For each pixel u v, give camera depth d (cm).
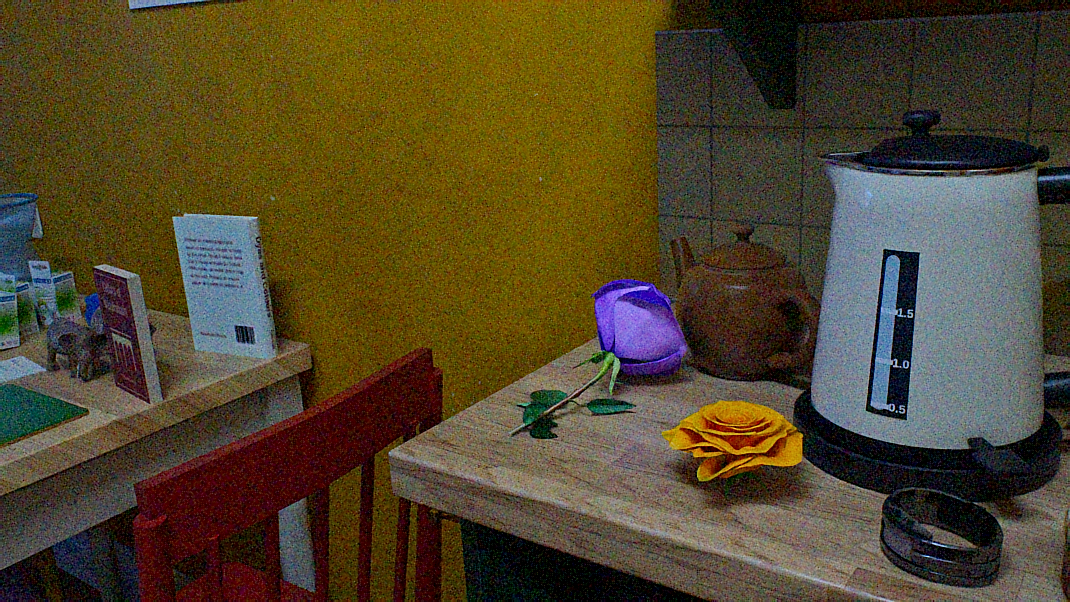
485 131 116.0
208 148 150.5
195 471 78.1
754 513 59.6
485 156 117.1
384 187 129.2
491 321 124.0
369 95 126.1
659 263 105.2
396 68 121.9
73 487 120.8
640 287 79.5
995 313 57.9
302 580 154.1
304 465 87.3
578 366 79.1
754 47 81.9
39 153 183.2
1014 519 57.2
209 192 153.5
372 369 141.2
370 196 131.3
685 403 77.4
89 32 161.6
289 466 85.9
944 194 56.9
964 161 56.3
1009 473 54.8
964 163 56.2
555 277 115.7
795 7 88.2
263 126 140.9
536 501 63.6
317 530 93.3
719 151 97.3
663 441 70.6
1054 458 61.3
